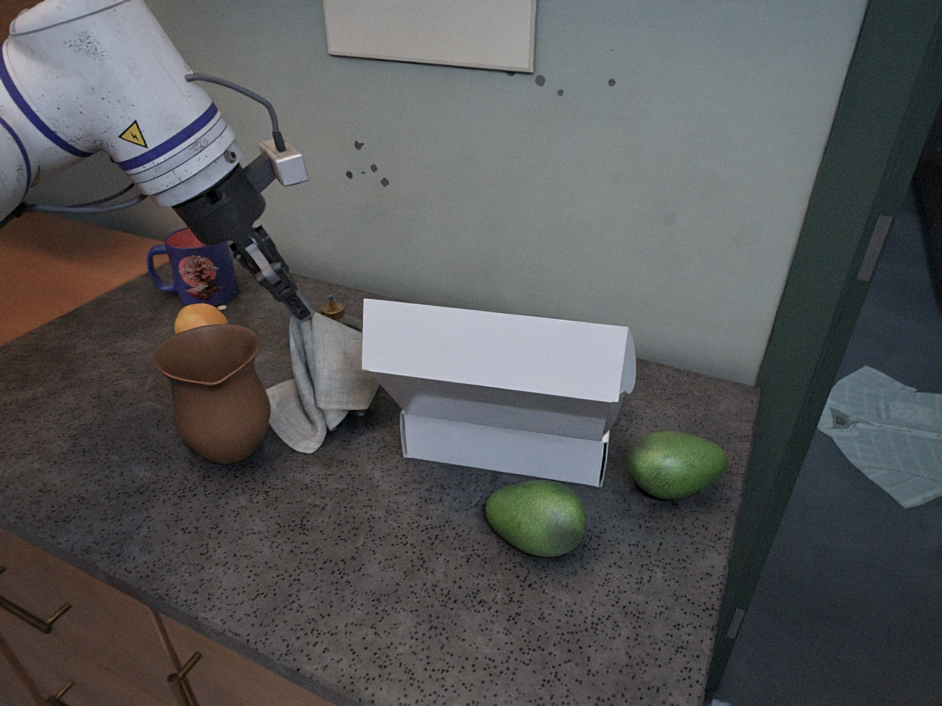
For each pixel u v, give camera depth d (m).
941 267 2.865
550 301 0.947
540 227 0.894
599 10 0.727
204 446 0.684
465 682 0.521
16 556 0.758
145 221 1.261
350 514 0.668
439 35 0.814
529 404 0.576
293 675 0.540
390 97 0.895
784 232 0.759
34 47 0.491
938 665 1.478
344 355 0.731
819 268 0.755
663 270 0.847
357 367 0.738
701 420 0.792
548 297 0.945
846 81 0.657
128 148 0.541
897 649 1.511
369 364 0.561
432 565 0.615
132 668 0.780
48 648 0.913
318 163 1.006
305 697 0.585
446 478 0.711
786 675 1.460
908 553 1.739
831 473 1.989
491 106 0.838
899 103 0.644
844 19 0.636
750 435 0.768
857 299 0.885
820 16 0.643
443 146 0.897
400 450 0.748
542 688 0.517
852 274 0.749
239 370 0.647
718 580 0.601
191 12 0.969
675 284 0.850
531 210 0.887
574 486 0.700
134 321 0.988
